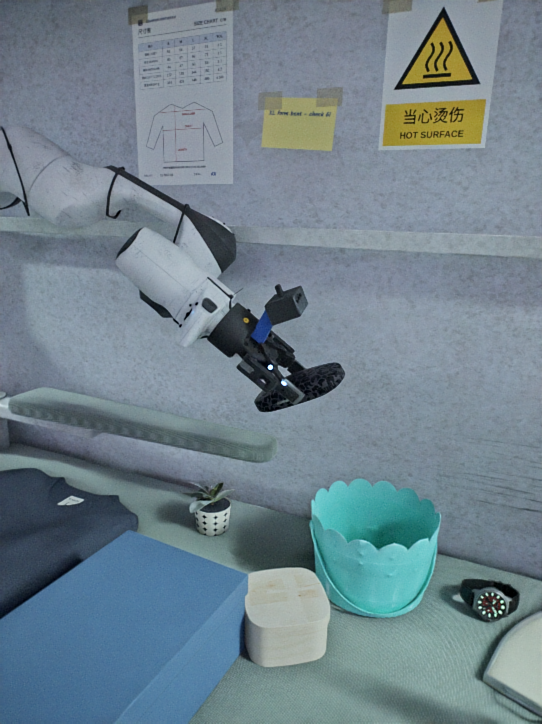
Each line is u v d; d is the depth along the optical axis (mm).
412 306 883
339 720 593
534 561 894
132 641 550
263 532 945
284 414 1028
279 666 662
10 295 1260
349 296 923
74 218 856
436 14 774
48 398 1116
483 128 782
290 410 1021
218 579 649
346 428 981
